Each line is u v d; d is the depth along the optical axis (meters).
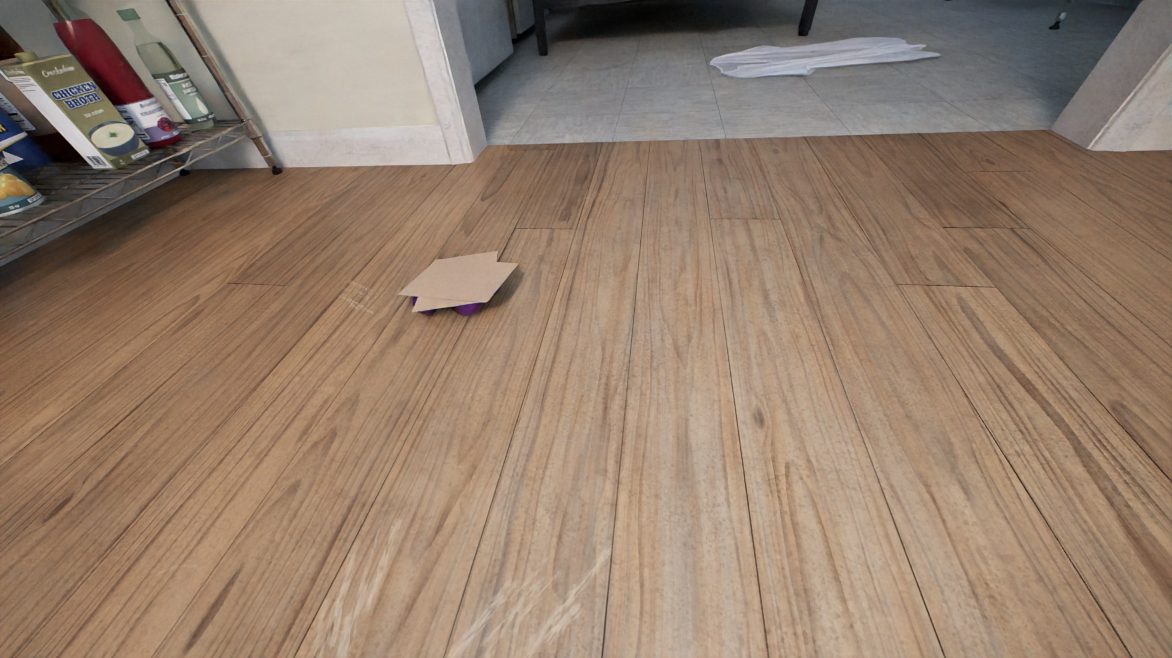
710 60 1.644
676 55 1.758
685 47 1.856
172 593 0.378
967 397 0.453
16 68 0.713
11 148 0.781
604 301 0.625
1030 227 0.666
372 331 0.621
